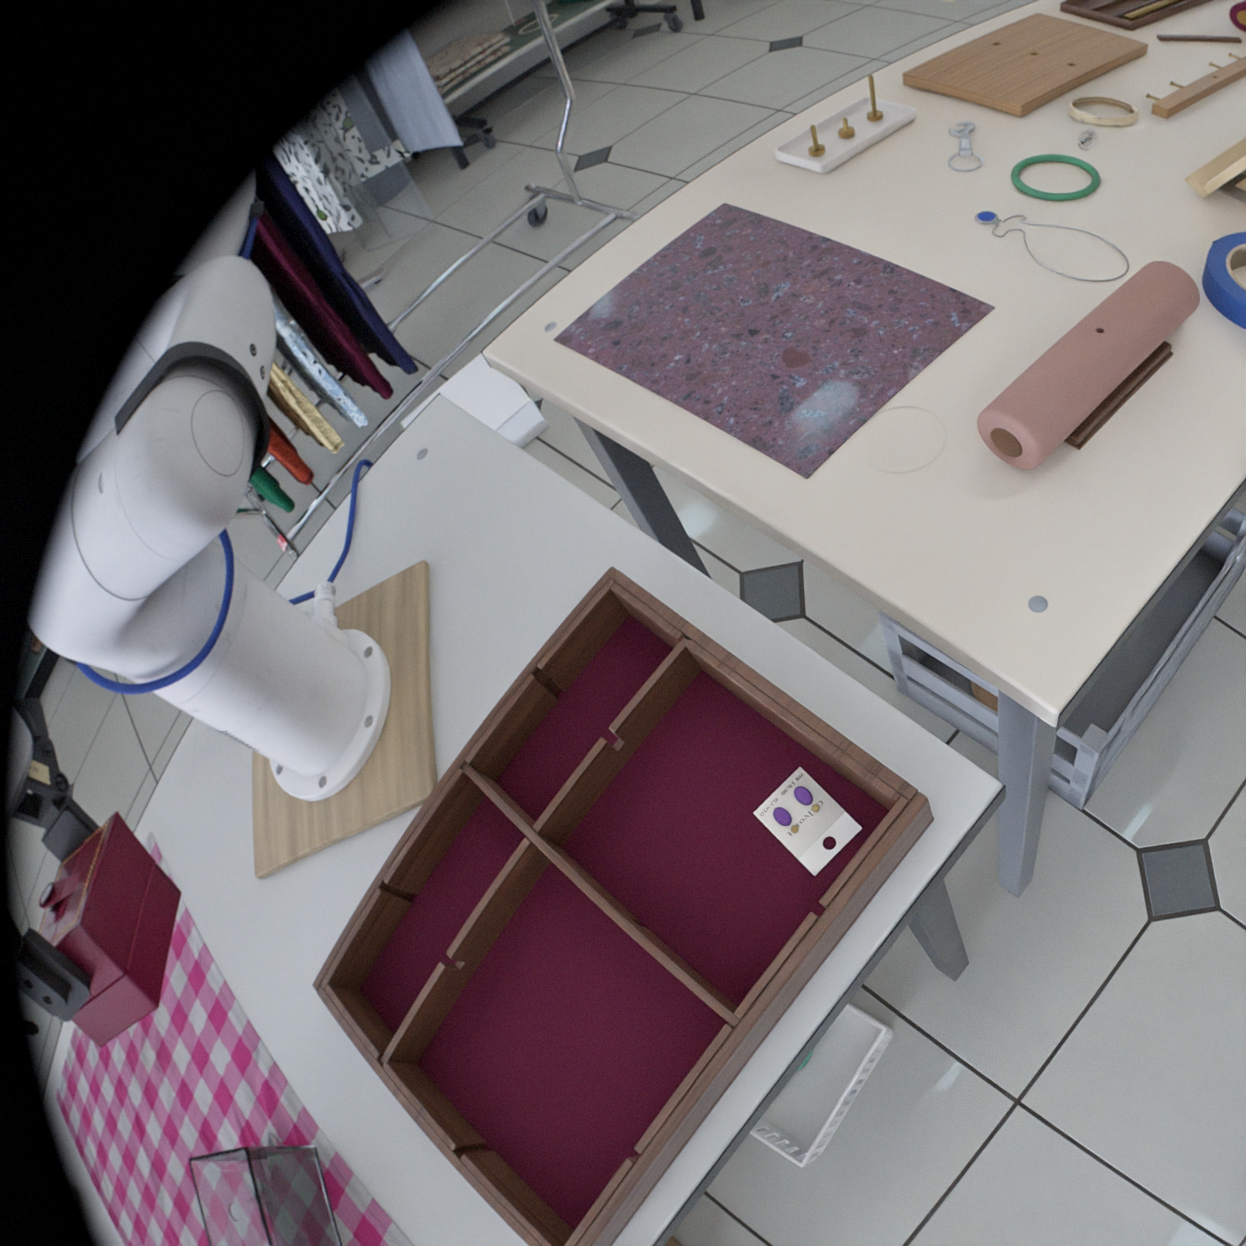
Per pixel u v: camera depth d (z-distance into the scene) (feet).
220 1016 1.510
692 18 7.011
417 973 1.540
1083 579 1.767
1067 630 1.739
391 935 1.553
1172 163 2.148
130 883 0.726
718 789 1.636
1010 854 3.634
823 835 1.613
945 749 1.678
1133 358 1.781
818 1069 4.218
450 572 1.783
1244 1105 4.200
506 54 5.523
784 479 1.826
